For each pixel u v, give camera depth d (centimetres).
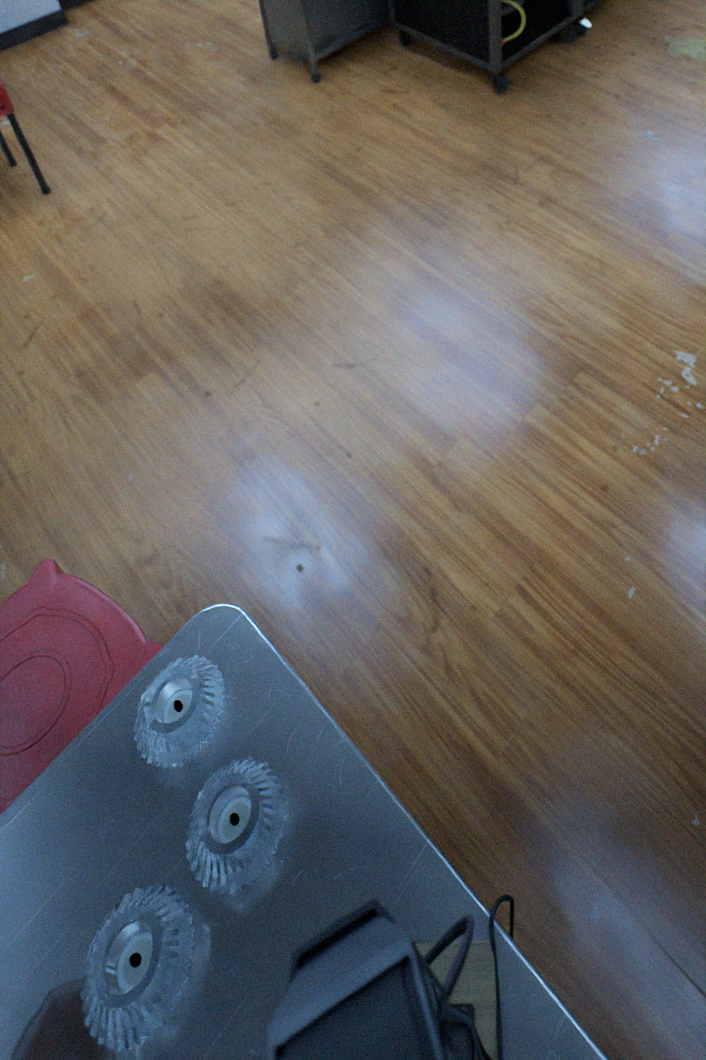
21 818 78.2
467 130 286.8
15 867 75.2
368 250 239.4
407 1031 37.7
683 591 157.4
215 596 160.9
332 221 250.7
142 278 234.5
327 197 260.3
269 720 83.8
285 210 256.1
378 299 223.4
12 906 73.0
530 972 68.0
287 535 170.3
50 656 113.4
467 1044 59.2
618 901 121.8
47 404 200.3
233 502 176.9
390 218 250.6
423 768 136.4
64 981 68.9
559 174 264.2
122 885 73.8
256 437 189.9
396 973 40.0
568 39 330.8
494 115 293.7
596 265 229.9
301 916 71.5
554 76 313.4
